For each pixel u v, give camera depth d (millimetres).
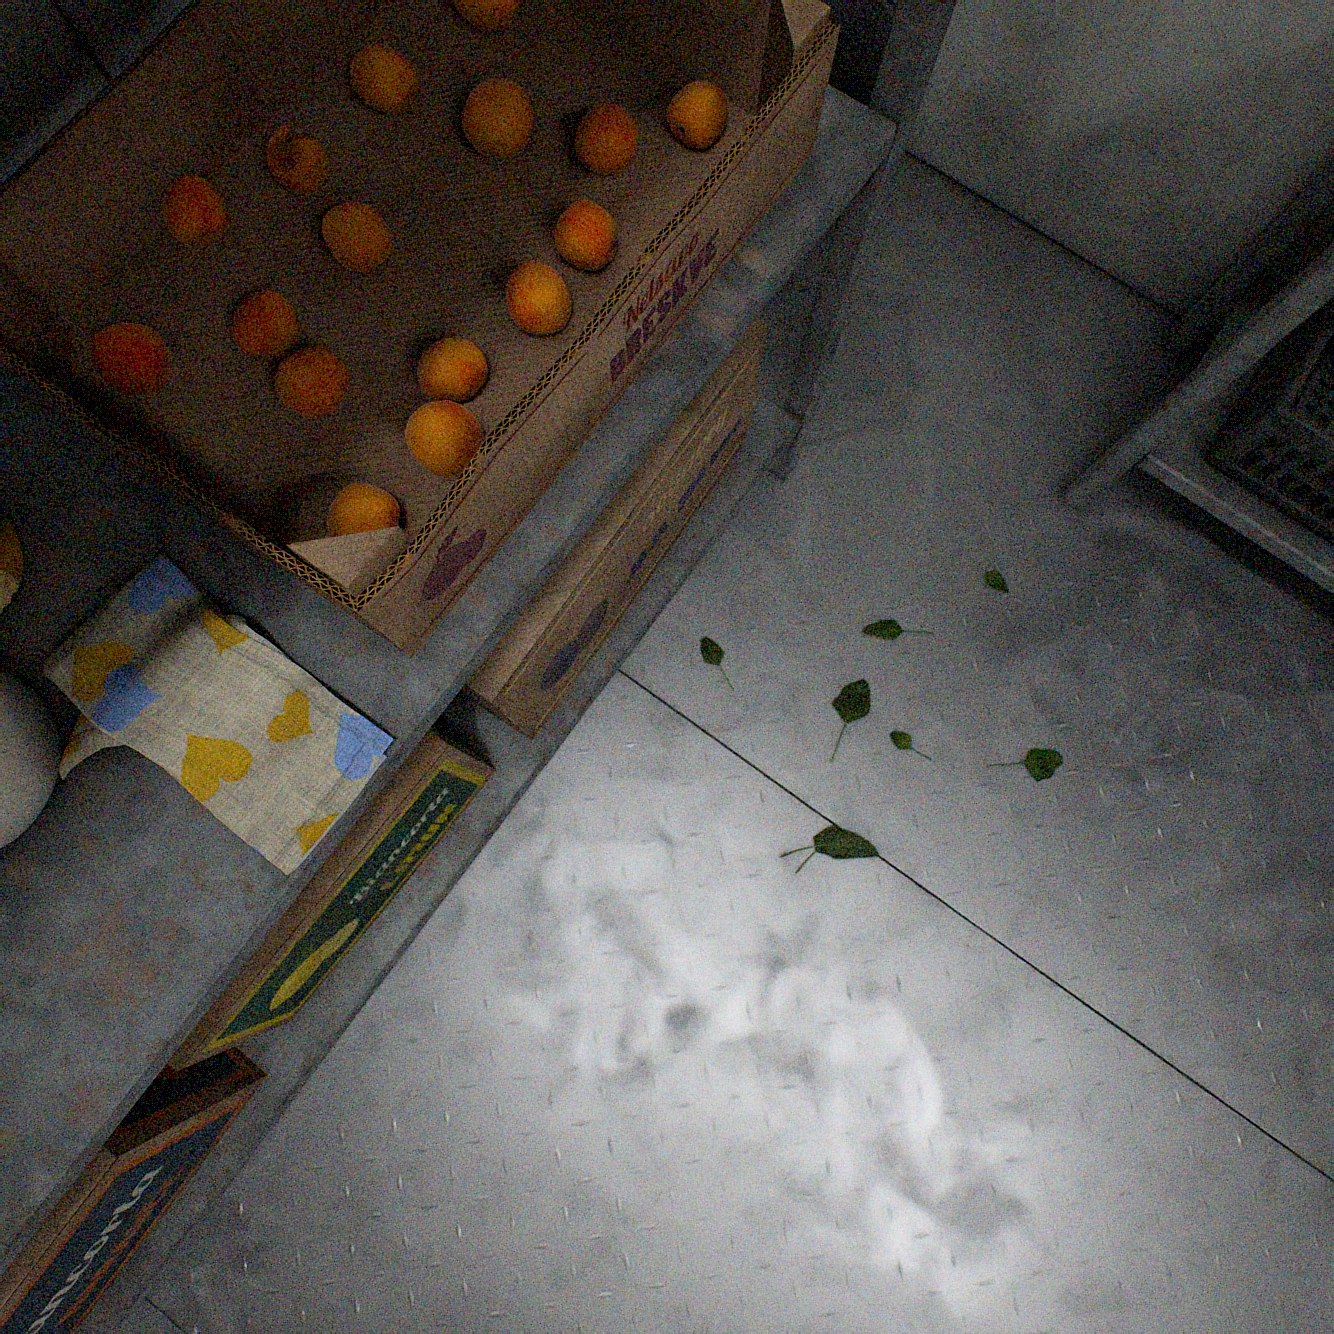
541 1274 1005
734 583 1192
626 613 993
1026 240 1319
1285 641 1186
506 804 945
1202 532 1219
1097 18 1019
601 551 757
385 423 555
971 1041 1068
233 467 547
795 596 1189
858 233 739
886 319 1285
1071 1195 1031
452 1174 1026
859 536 1209
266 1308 991
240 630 503
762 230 598
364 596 435
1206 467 1045
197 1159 830
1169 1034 1073
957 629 1183
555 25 626
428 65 617
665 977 1079
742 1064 1059
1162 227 1190
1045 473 1235
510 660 734
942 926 1097
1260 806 1136
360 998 899
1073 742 1151
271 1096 877
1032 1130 1046
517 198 593
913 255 1310
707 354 577
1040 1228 1023
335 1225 1012
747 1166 1034
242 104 582
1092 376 1270
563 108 610
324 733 507
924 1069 1060
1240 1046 1071
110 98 504
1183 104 1040
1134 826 1128
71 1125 469
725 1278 1007
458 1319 993
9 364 462
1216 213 1127
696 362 575
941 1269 1012
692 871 1108
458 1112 1042
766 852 1114
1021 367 1271
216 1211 1013
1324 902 1110
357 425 554
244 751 512
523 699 816
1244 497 1037
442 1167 1028
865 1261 1013
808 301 1289
